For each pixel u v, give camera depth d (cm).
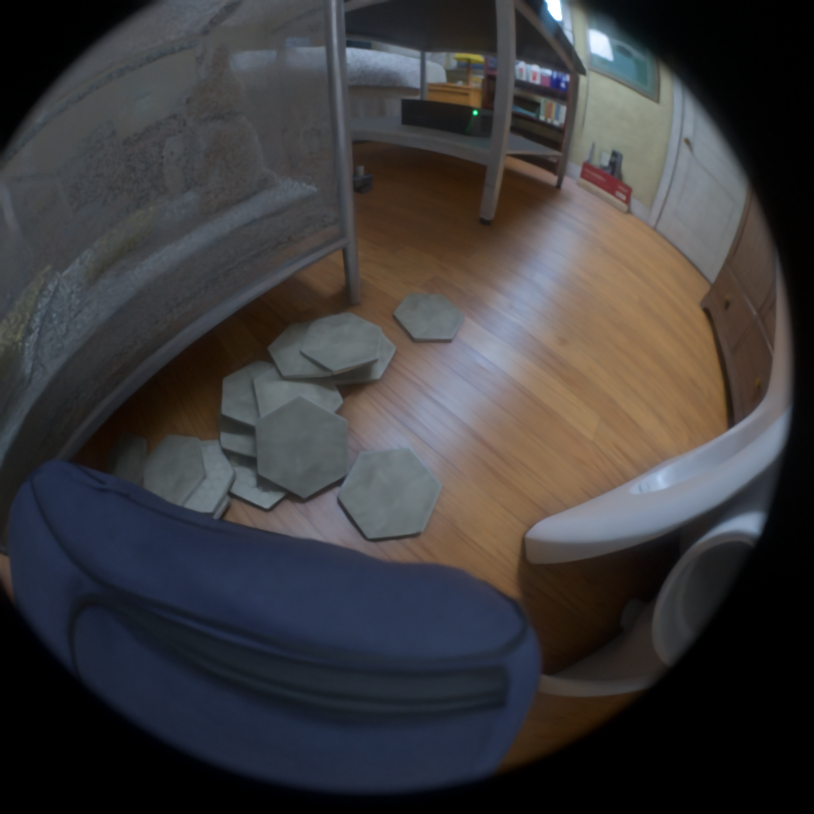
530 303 49.9
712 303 46.2
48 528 5.4
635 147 77.8
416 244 61.7
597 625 15.5
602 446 32.0
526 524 27.6
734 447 8.9
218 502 28.1
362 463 33.0
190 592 6.1
